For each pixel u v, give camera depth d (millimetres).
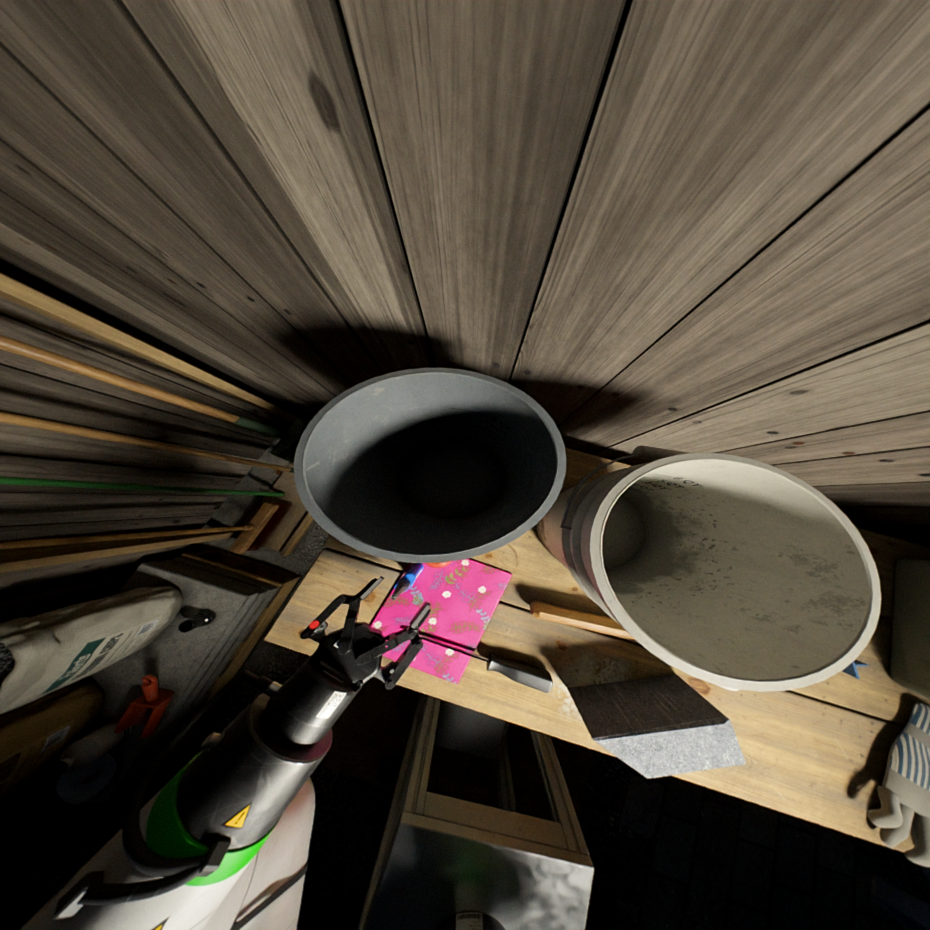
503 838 413
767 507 245
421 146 143
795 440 318
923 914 408
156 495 876
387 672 266
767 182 121
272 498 1171
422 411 308
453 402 289
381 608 381
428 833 404
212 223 243
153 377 730
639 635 174
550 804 493
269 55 127
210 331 523
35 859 827
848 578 199
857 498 431
